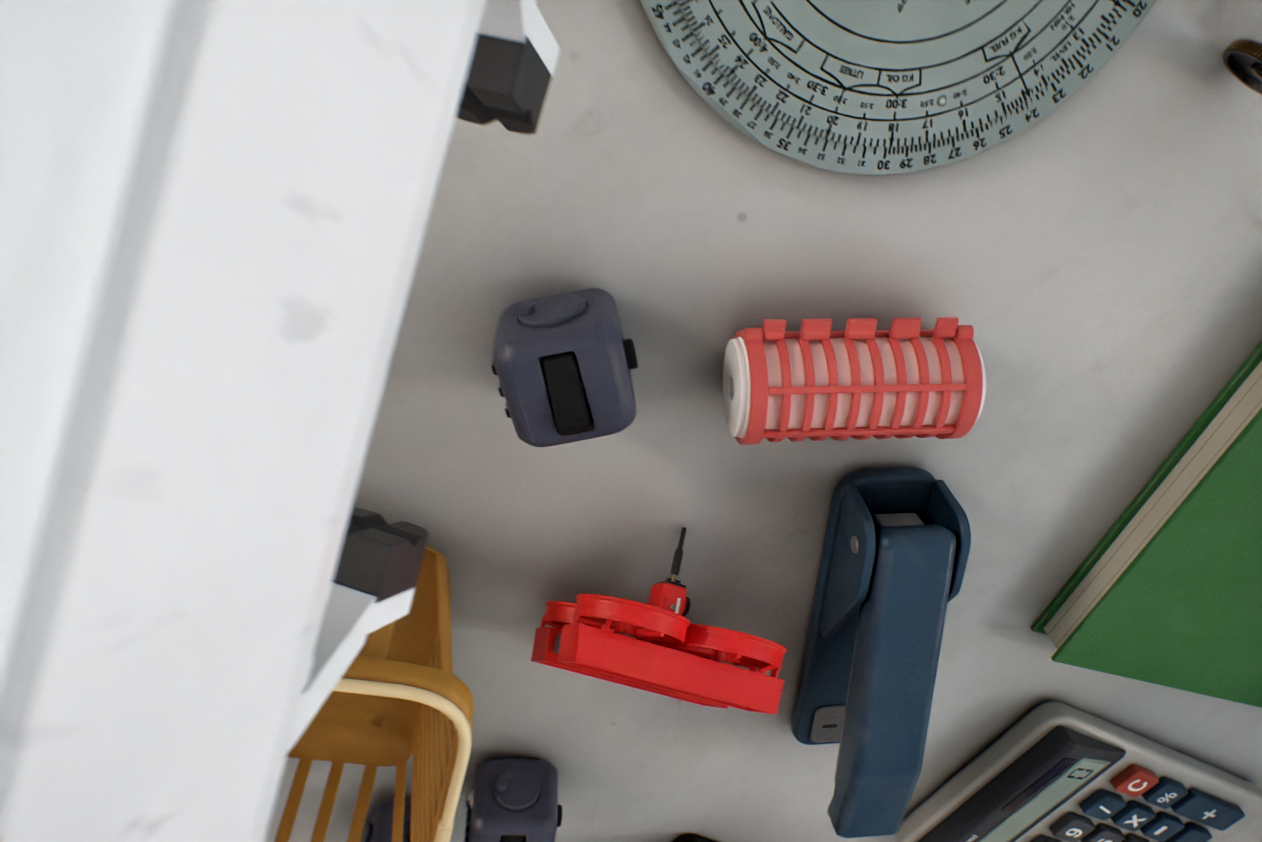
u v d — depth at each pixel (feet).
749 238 0.746
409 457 0.835
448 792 0.704
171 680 0.218
